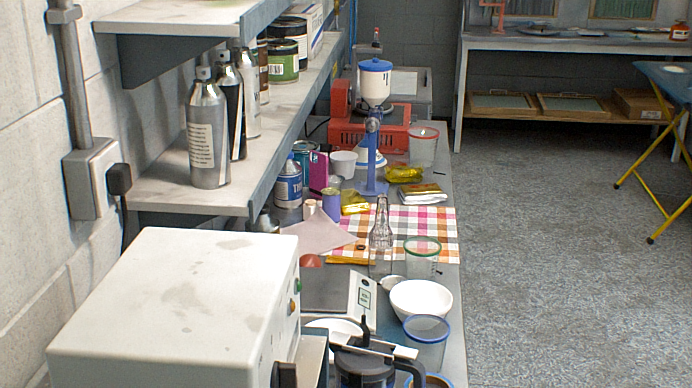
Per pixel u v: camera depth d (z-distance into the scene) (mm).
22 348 866
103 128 1060
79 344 683
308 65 1936
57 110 920
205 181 1149
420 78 3356
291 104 1598
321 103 3072
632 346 3011
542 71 5415
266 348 720
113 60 1084
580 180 4686
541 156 5090
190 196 1130
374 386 1223
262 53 1542
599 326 3144
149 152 1252
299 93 1681
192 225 1200
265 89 1579
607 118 4966
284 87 1729
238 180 1192
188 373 668
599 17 5028
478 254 3741
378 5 5342
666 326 3150
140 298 759
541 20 5063
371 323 1530
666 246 3845
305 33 1846
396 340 1521
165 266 822
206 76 1103
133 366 671
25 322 870
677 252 3784
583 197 4433
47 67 891
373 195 2211
